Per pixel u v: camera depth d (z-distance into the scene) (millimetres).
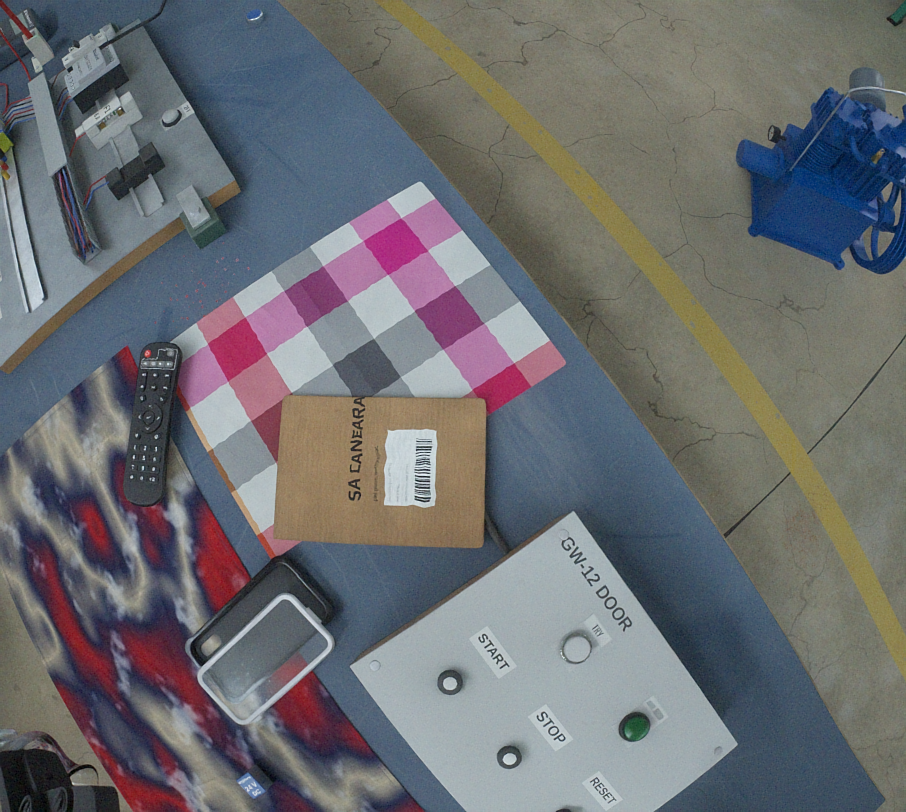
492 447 626
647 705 488
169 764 527
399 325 656
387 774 536
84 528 594
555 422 633
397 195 698
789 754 532
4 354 617
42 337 644
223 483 613
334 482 610
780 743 537
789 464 1477
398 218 690
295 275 670
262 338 652
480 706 491
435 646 505
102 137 679
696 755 474
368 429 623
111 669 553
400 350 649
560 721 487
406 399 629
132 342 652
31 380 639
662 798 462
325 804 524
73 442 619
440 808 527
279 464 614
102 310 663
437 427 618
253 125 730
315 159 714
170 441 622
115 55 676
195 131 695
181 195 659
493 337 654
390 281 669
